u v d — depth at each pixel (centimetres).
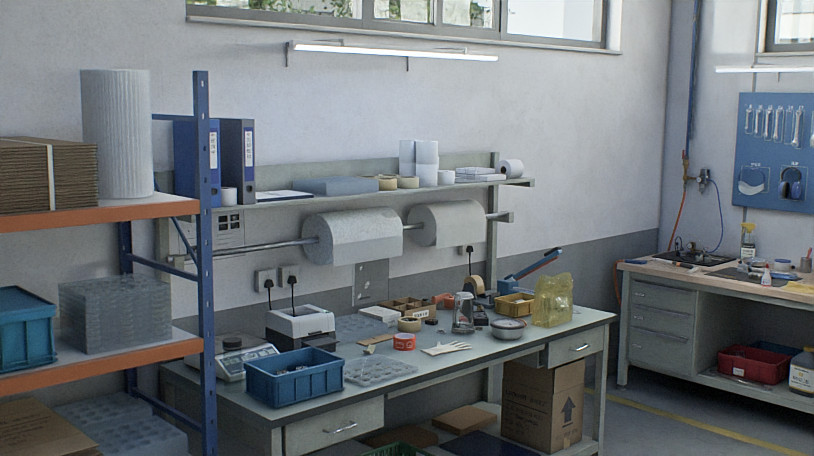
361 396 294.0
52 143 241.2
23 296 252.6
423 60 407.5
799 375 464.5
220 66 331.6
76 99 293.9
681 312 499.4
